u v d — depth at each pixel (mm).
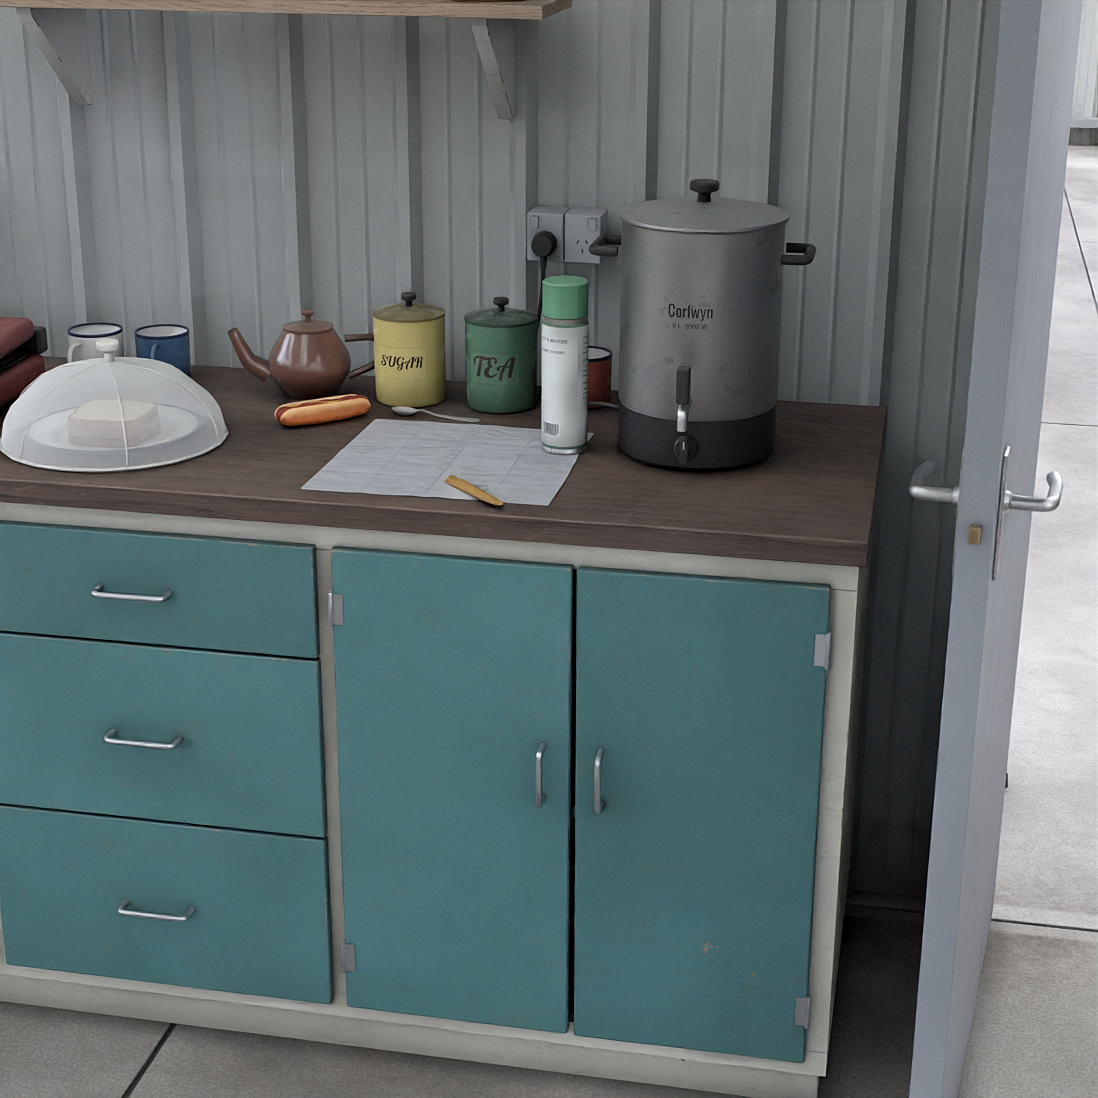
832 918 2596
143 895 2789
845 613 2441
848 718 2491
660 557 2466
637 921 2636
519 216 3020
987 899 3006
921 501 3075
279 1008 2902
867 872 3323
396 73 2981
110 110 3121
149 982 2866
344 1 2730
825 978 2630
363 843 2682
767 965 2619
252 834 2715
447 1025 2784
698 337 2561
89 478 2601
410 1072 2839
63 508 2618
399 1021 2799
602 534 2450
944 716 2204
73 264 3202
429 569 2516
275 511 2532
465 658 2550
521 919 2673
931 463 2274
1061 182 2731
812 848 2543
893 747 3231
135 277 3215
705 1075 2790
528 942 2683
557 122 2983
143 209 3169
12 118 3162
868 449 2742
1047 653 4310
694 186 2587
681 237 2519
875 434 2811
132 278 3217
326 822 2697
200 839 2735
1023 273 2115
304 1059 2867
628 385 2649
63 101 3107
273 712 2638
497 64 2815
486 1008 2736
